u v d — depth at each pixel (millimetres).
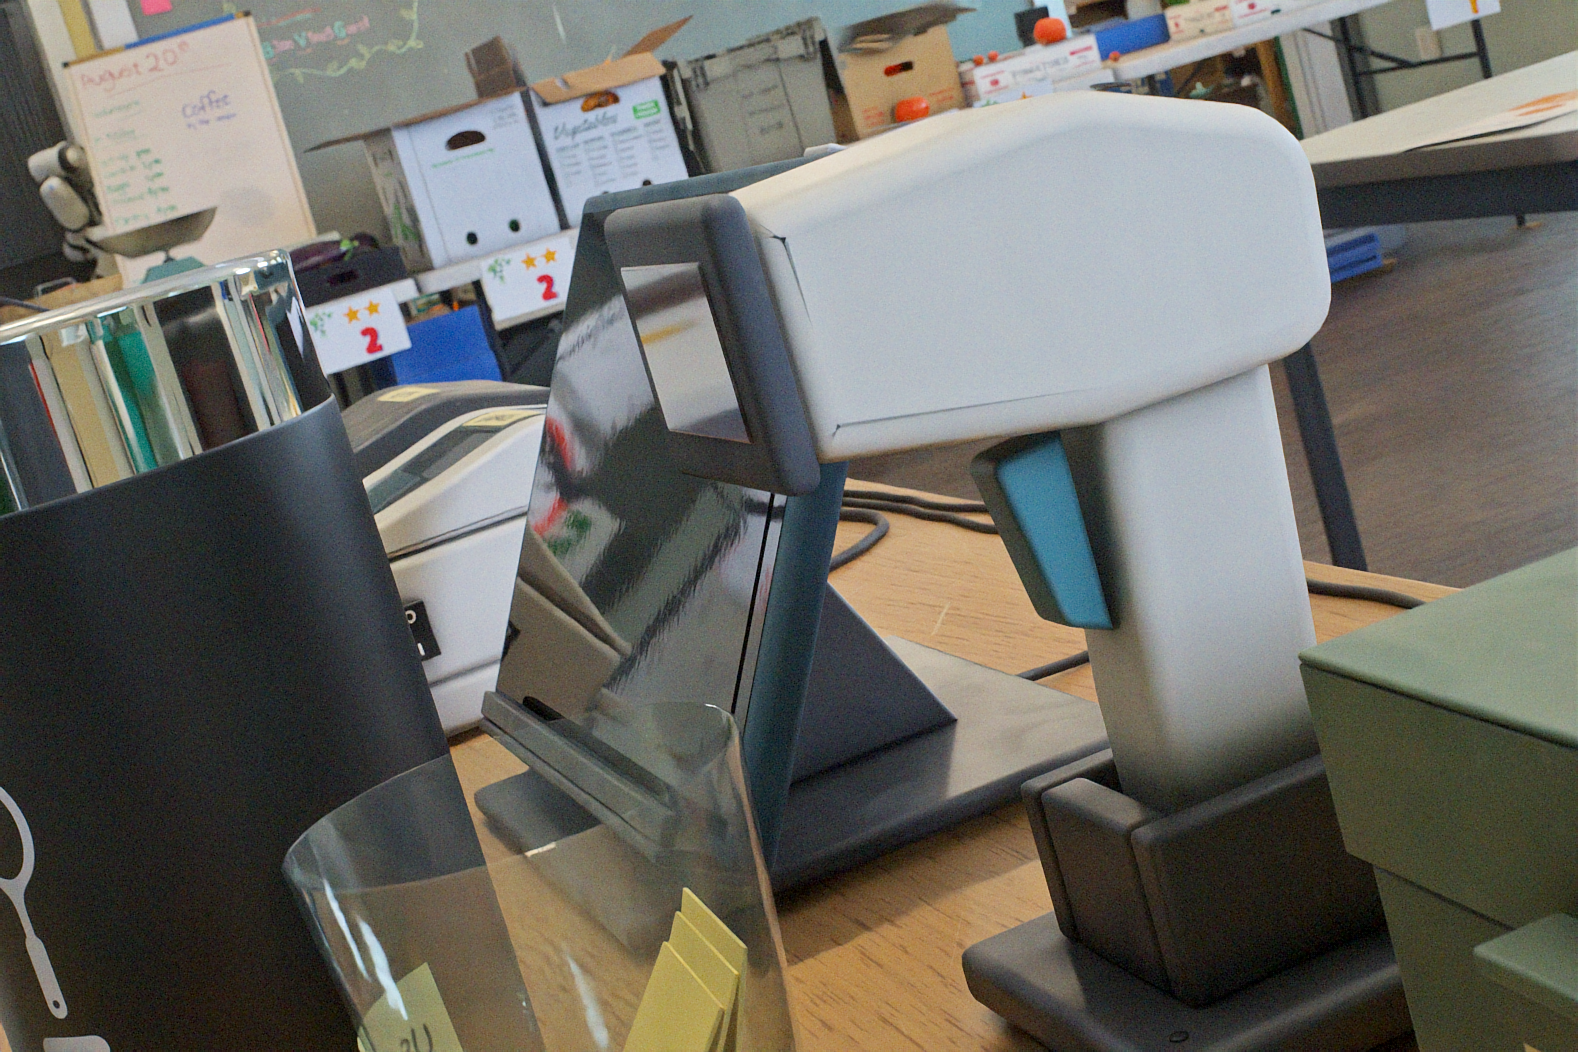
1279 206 413
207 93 7261
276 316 442
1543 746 288
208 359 425
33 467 411
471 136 5776
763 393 382
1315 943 431
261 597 428
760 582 549
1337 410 4716
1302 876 429
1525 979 283
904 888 574
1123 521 428
